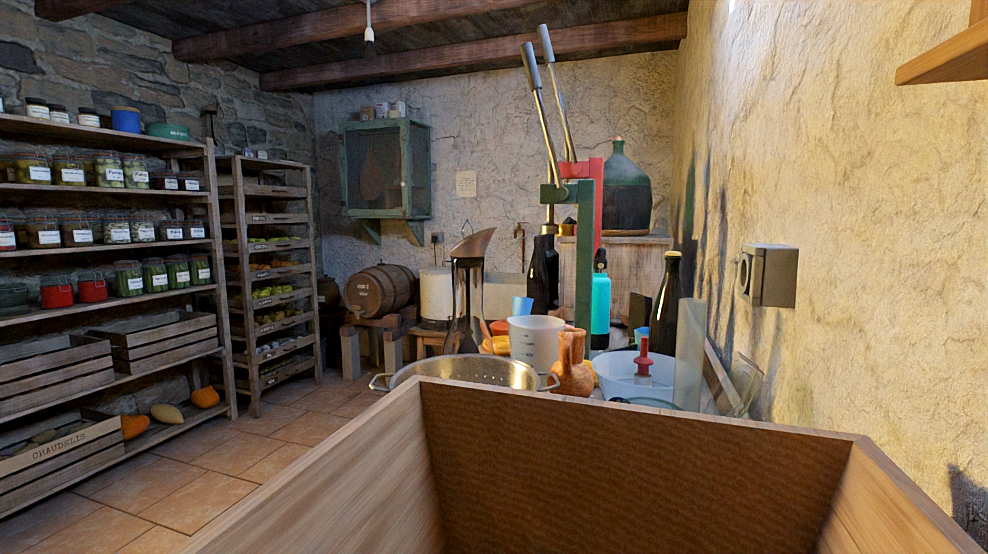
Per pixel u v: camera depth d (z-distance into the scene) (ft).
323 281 11.309
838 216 1.498
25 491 5.432
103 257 7.120
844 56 1.474
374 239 11.144
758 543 0.951
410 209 9.773
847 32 1.463
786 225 1.997
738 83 3.089
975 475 0.837
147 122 7.682
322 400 9.224
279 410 8.752
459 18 7.208
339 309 11.815
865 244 1.318
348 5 6.685
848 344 1.378
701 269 4.443
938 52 0.738
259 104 10.000
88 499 6.000
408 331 9.855
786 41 2.129
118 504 5.875
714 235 3.860
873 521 0.803
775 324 2.128
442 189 10.664
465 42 8.201
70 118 6.624
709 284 4.023
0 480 5.268
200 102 8.603
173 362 7.182
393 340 9.683
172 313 8.088
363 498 0.962
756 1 2.695
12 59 5.917
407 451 1.151
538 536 1.090
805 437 0.981
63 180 5.799
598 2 6.660
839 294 1.444
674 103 8.741
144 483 6.343
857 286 1.341
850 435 0.975
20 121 5.277
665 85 8.742
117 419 6.429
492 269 10.506
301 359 10.072
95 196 6.997
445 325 9.568
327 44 8.285
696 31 5.599
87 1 5.771
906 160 1.141
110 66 7.100
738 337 2.833
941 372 0.958
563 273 5.216
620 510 1.052
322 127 11.601
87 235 6.038
